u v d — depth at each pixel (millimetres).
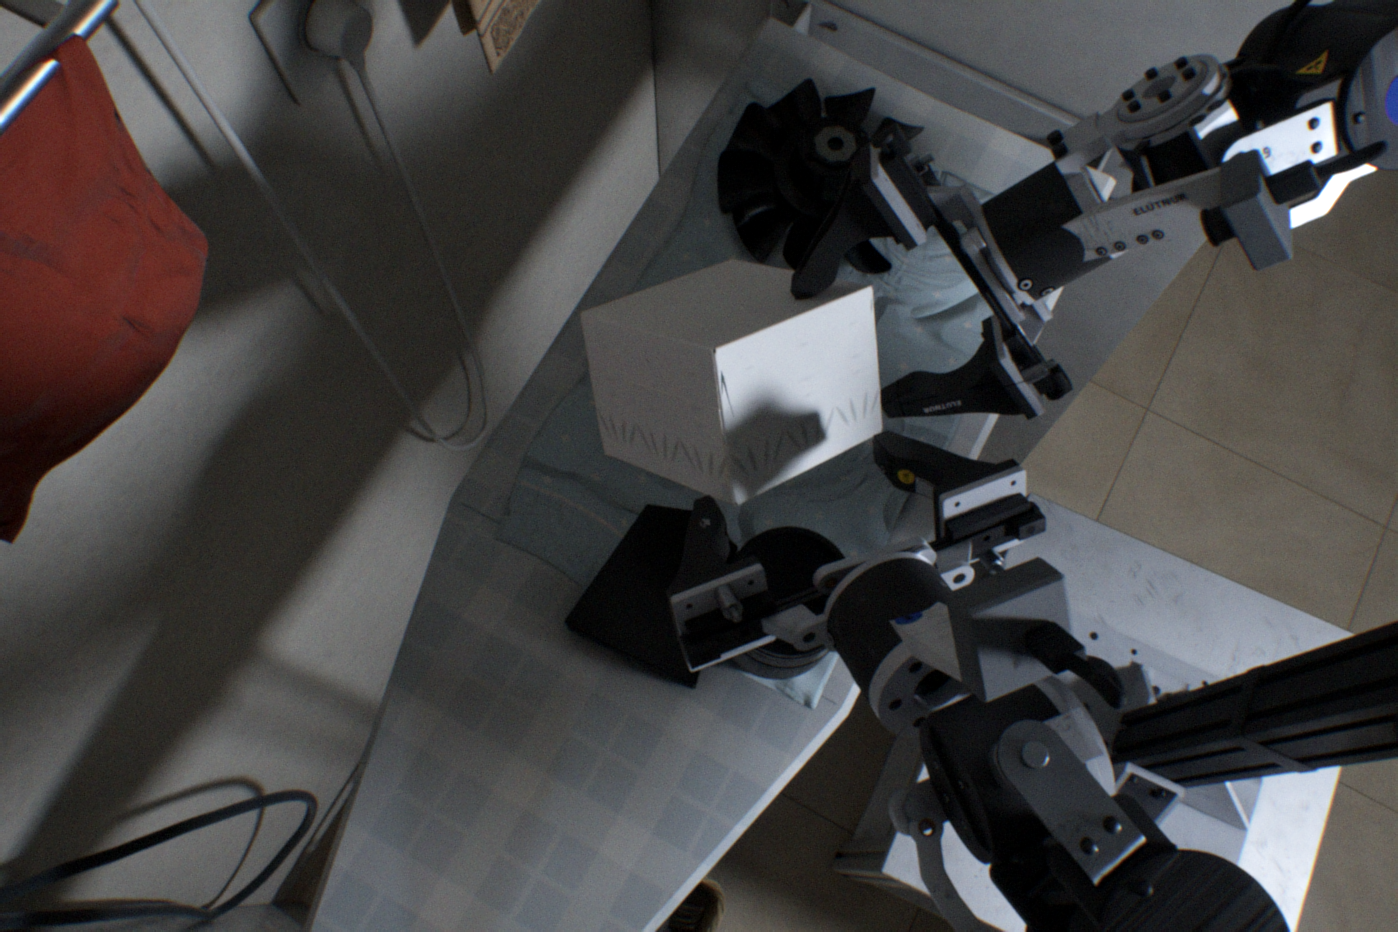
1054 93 1038
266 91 725
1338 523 1832
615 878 787
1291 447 1870
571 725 819
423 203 979
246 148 734
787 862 1646
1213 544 1814
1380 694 741
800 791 1677
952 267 942
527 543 859
